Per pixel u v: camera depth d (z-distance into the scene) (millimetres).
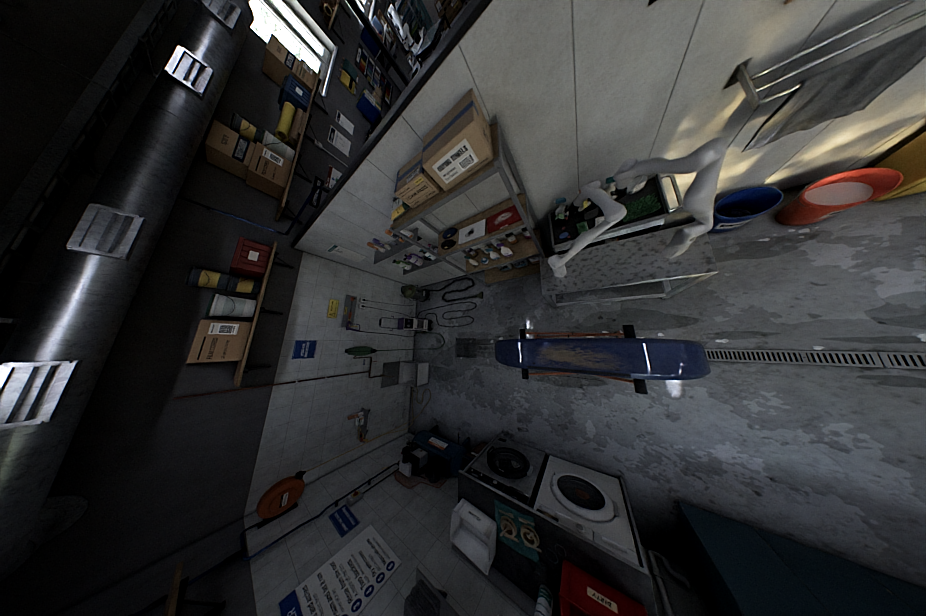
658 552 1437
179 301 1585
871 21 615
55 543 1133
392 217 1391
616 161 1177
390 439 3039
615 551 1062
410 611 1007
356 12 1495
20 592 1054
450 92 852
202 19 1501
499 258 2060
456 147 853
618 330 1828
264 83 2241
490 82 819
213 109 1547
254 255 1754
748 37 696
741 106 900
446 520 1698
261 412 1898
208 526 1570
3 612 1020
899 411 1032
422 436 2626
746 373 1348
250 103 2114
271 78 2281
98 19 1441
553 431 2001
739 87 833
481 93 855
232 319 1814
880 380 1075
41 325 928
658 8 636
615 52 733
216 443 1653
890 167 1099
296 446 2086
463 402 2752
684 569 1336
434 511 1788
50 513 1103
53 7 1312
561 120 959
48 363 910
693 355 1044
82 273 1016
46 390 906
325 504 1862
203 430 1606
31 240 1148
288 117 2143
